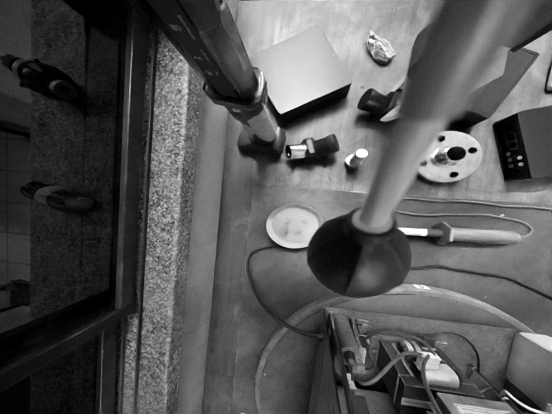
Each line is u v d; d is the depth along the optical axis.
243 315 0.398
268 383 0.353
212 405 0.425
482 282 0.348
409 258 0.079
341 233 0.076
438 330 0.301
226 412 0.423
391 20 0.334
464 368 0.301
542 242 0.333
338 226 0.080
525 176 0.306
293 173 0.370
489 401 0.185
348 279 0.079
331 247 0.079
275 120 0.366
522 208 0.332
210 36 0.122
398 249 0.073
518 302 0.344
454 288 0.353
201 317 0.373
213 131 0.331
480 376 0.280
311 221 0.358
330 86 0.313
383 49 0.323
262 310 0.393
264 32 0.356
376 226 0.063
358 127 0.353
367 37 0.330
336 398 0.167
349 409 0.161
